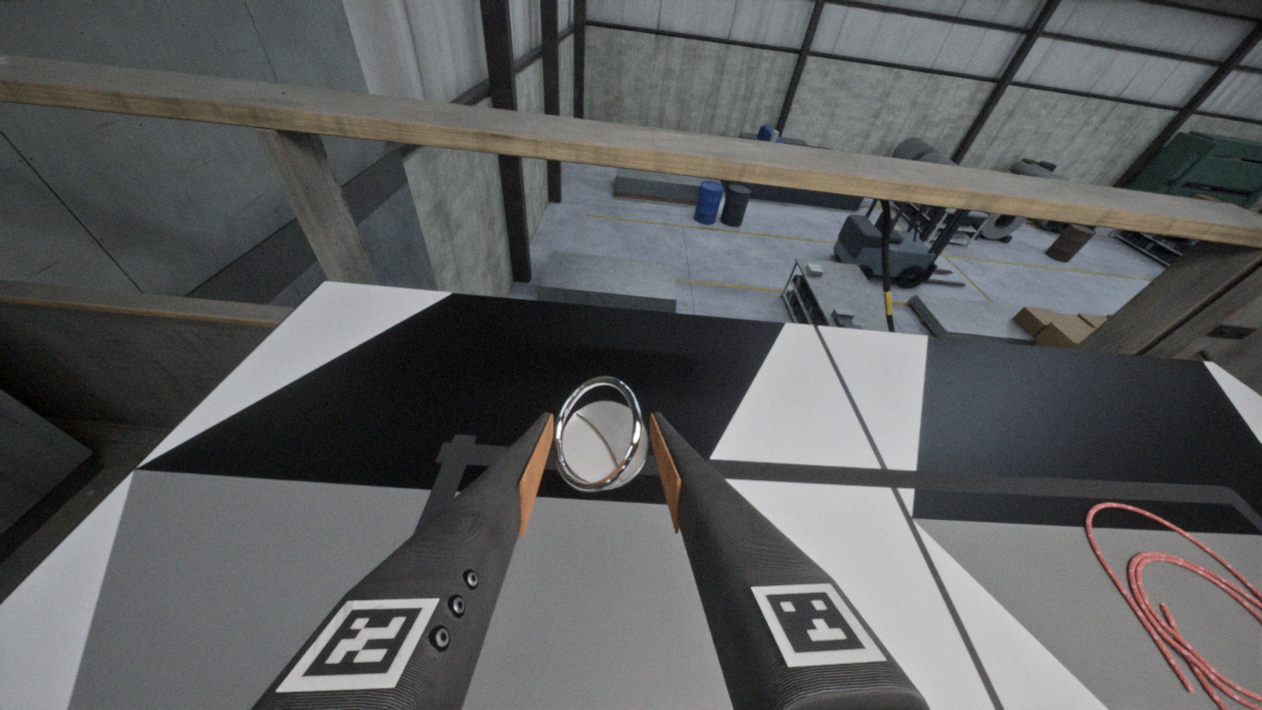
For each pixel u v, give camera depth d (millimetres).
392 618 61
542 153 681
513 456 125
